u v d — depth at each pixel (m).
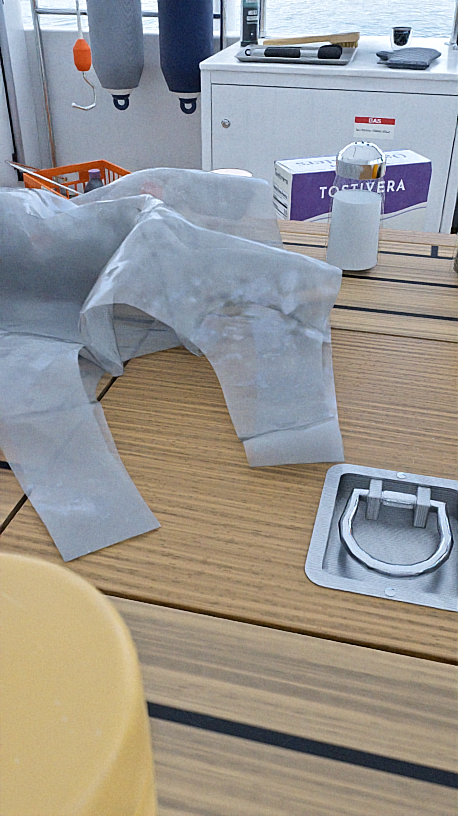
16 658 0.056
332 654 0.256
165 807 0.212
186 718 0.235
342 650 0.257
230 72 2.084
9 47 2.674
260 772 0.221
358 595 0.278
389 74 1.975
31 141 2.914
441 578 0.304
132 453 0.352
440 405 0.387
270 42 2.320
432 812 0.211
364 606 0.274
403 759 0.224
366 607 0.273
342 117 2.073
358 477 0.339
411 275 0.530
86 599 0.061
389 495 0.328
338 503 0.343
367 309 0.484
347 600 0.276
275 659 0.254
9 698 0.053
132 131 2.859
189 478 0.336
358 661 0.254
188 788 0.216
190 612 0.272
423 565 0.293
